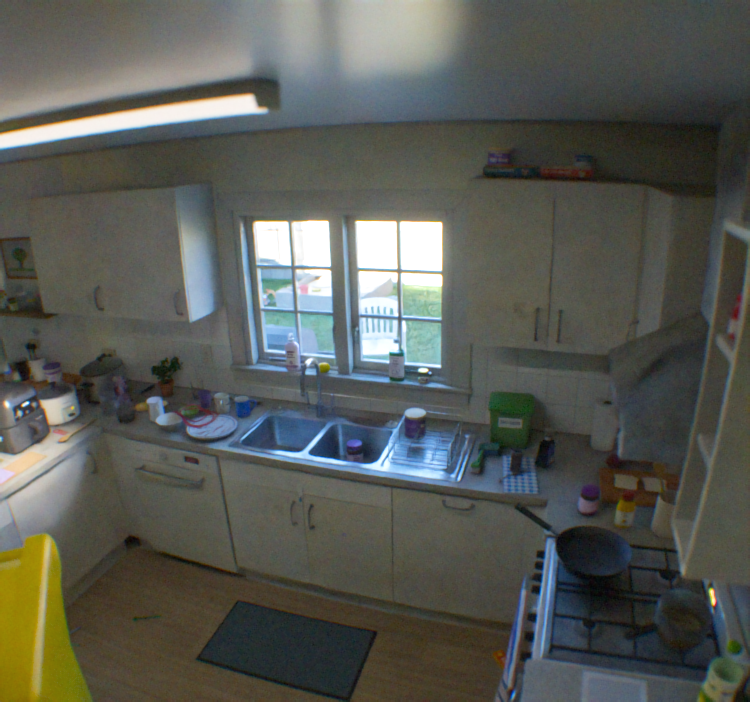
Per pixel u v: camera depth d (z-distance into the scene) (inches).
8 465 102.35
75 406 121.29
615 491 87.76
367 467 100.43
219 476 111.55
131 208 110.36
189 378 136.51
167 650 103.49
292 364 124.18
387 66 32.89
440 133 98.51
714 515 38.87
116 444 119.67
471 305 94.09
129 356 141.08
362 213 108.50
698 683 53.74
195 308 116.10
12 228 141.74
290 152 109.05
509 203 86.40
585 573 67.21
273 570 116.24
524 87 43.92
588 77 36.13
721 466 37.53
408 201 104.07
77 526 113.16
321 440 112.25
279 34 22.41
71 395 119.82
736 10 16.81
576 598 67.76
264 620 111.26
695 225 60.21
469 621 106.92
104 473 120.54
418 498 97.73
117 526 125.19
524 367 107.74
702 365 47.81
